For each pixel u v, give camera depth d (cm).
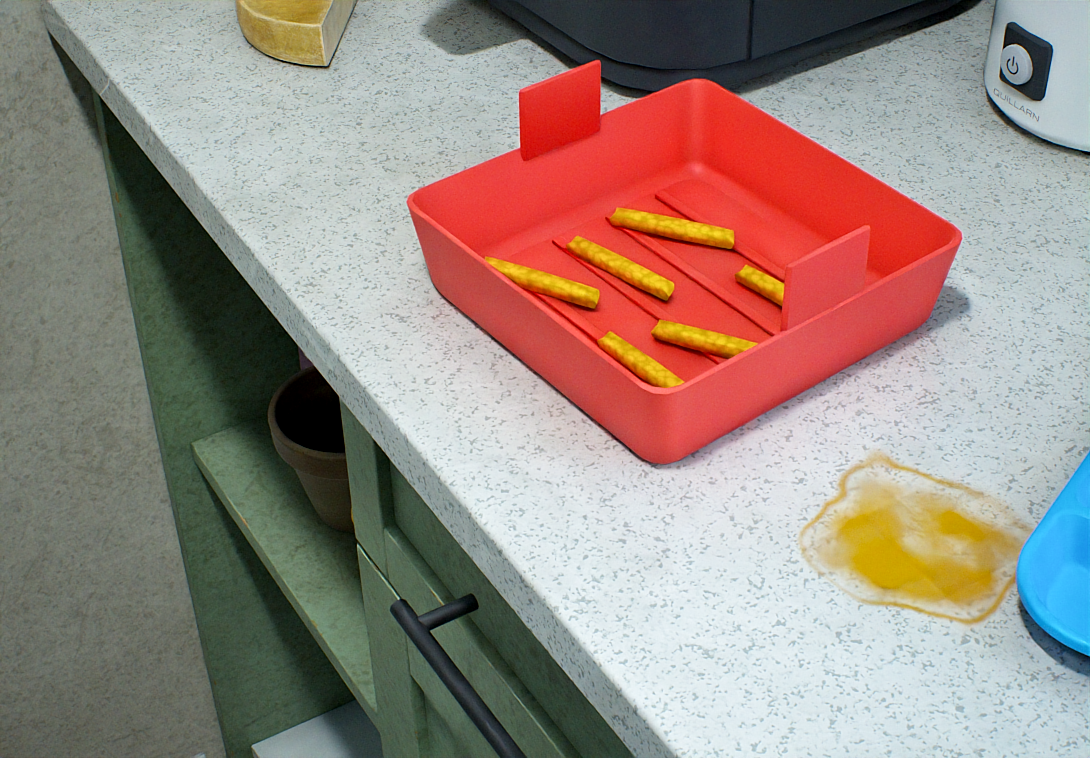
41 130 119.1
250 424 140.4
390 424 77.8
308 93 100.0
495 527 71.8
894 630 66.9
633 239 87.2
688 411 72.1
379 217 89.8
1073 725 62.9
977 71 101.5
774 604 68.1
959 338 81.3
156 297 129.5
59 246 125.0
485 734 77.2
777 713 63.8
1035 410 77.1
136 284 127.9
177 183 96.4
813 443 75.6
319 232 88.8
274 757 161.5
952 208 89.9
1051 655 65.6
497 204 85.3
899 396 78.0
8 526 136.1
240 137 96.3
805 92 99.4
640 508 72.6
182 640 153.5
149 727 157.2
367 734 163.7
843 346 77.4
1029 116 93.9
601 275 84.4
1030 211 89.7
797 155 86.3
